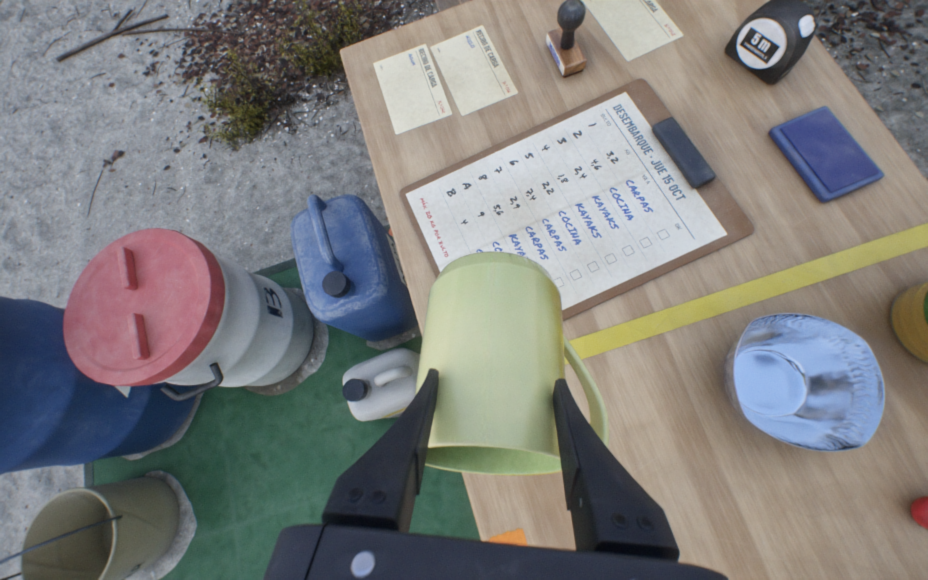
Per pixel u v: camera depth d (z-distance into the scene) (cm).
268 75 151.9
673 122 45.0
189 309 78.6
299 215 92.3
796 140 42.8
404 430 14.7
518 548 10.2
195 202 141.2
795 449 36.5
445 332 20.3
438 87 52.2
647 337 40.7
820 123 42.9
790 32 40.9
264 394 119.2
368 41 55.9
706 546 35.5
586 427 15.2
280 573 9.6
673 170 44.7
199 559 109.3
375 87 53.6
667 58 49.0
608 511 11.8
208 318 78.3
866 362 33.2
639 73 48.9
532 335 19.7
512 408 17.4
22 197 152.3
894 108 117.3
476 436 16.7
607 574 9.7
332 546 10.1
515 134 48.9
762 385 38.1
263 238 133.7
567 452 15.0
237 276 91.8
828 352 35.8
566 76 50.0
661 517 11.7
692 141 45.7
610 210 44.4
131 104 157.6
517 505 38.3
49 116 161.8
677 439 38.0
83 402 89.2
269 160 141.8
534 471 22.2
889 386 36.8
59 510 102.4
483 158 48.2
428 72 53.1
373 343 118.9
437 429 17.6
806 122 43.2
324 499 109.2
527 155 47.6
